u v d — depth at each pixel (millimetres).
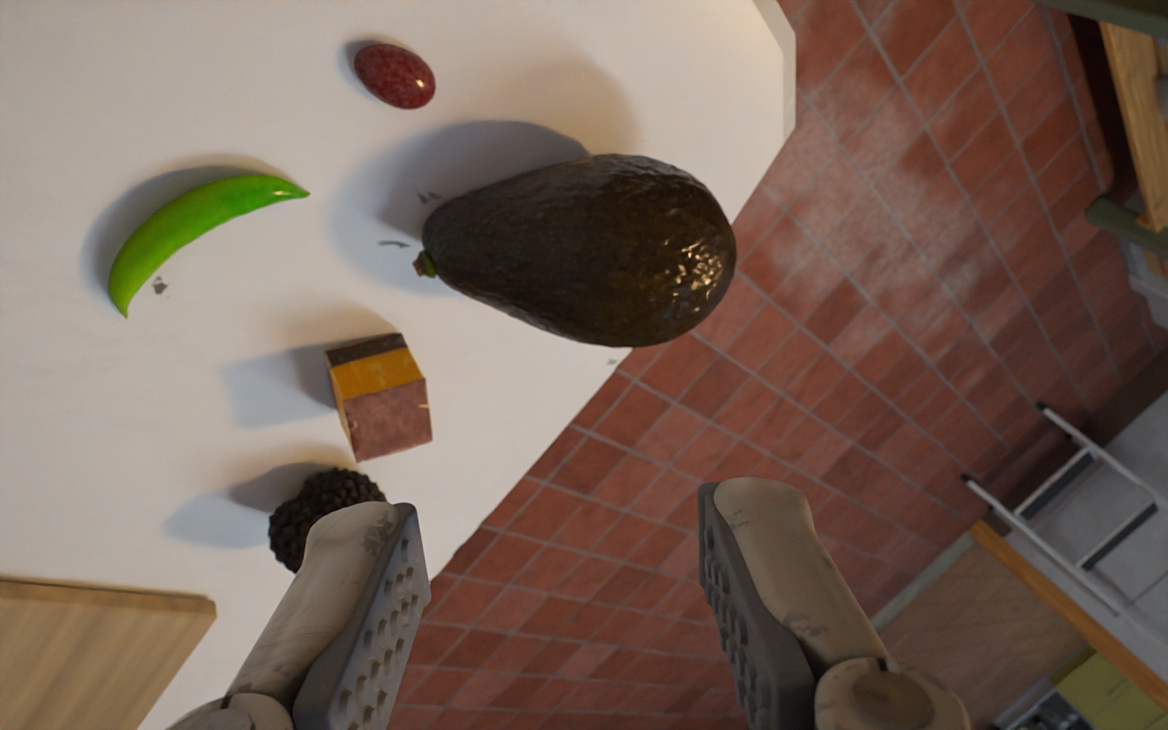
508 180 260
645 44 270
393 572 90
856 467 2497
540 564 2016
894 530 2967
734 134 312
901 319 2086
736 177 326
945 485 2926
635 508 2058
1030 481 3251
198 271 247
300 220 252
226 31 211
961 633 4331
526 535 1910
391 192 261
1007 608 4456
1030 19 1610
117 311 243
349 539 92
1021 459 3122
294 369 286
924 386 2374
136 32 202
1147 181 1847
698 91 292
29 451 258
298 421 301
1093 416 3180
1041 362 2650
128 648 316
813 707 68
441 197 270
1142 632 2645
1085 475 3129
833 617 73
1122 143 2053
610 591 2264
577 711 2668
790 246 1702
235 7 208
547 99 266
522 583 2032
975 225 1974
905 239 1876
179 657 332
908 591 3477
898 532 3003
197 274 248
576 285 245
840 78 1475
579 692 2579
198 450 288
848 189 1675
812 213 1670
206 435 286
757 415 2052
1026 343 2510
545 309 254
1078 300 2492
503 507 1802
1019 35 1624
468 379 327
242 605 348
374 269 275
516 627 2149
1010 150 1850
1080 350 2737
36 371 243
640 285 243
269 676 72
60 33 195
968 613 4146
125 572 307
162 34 205
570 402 365
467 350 317
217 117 223
